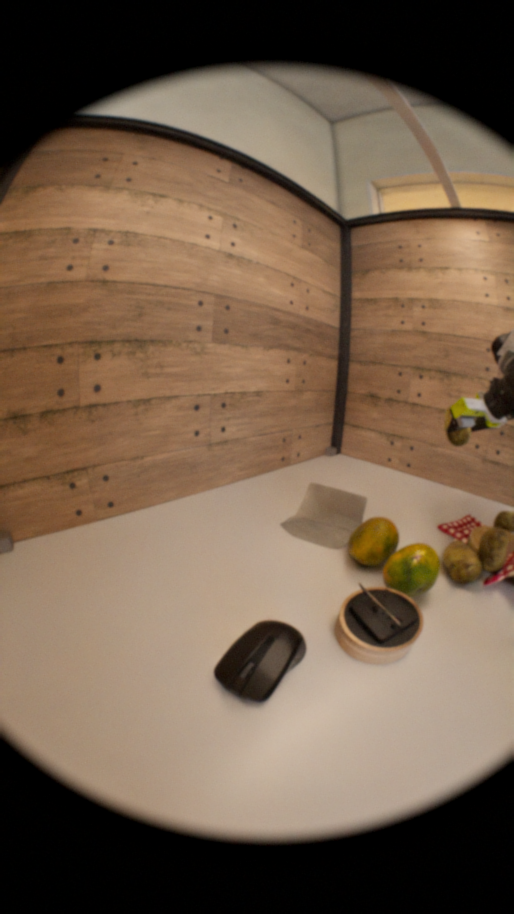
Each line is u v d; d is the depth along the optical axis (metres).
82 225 0.254
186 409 0.522
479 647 0.187
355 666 0.206
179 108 0.231
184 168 0.316
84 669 0.159
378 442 0.828
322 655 0.224
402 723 0.128
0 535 0.275
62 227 0.230
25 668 0.121
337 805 0.055
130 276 0.360
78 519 0.402
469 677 0.153
